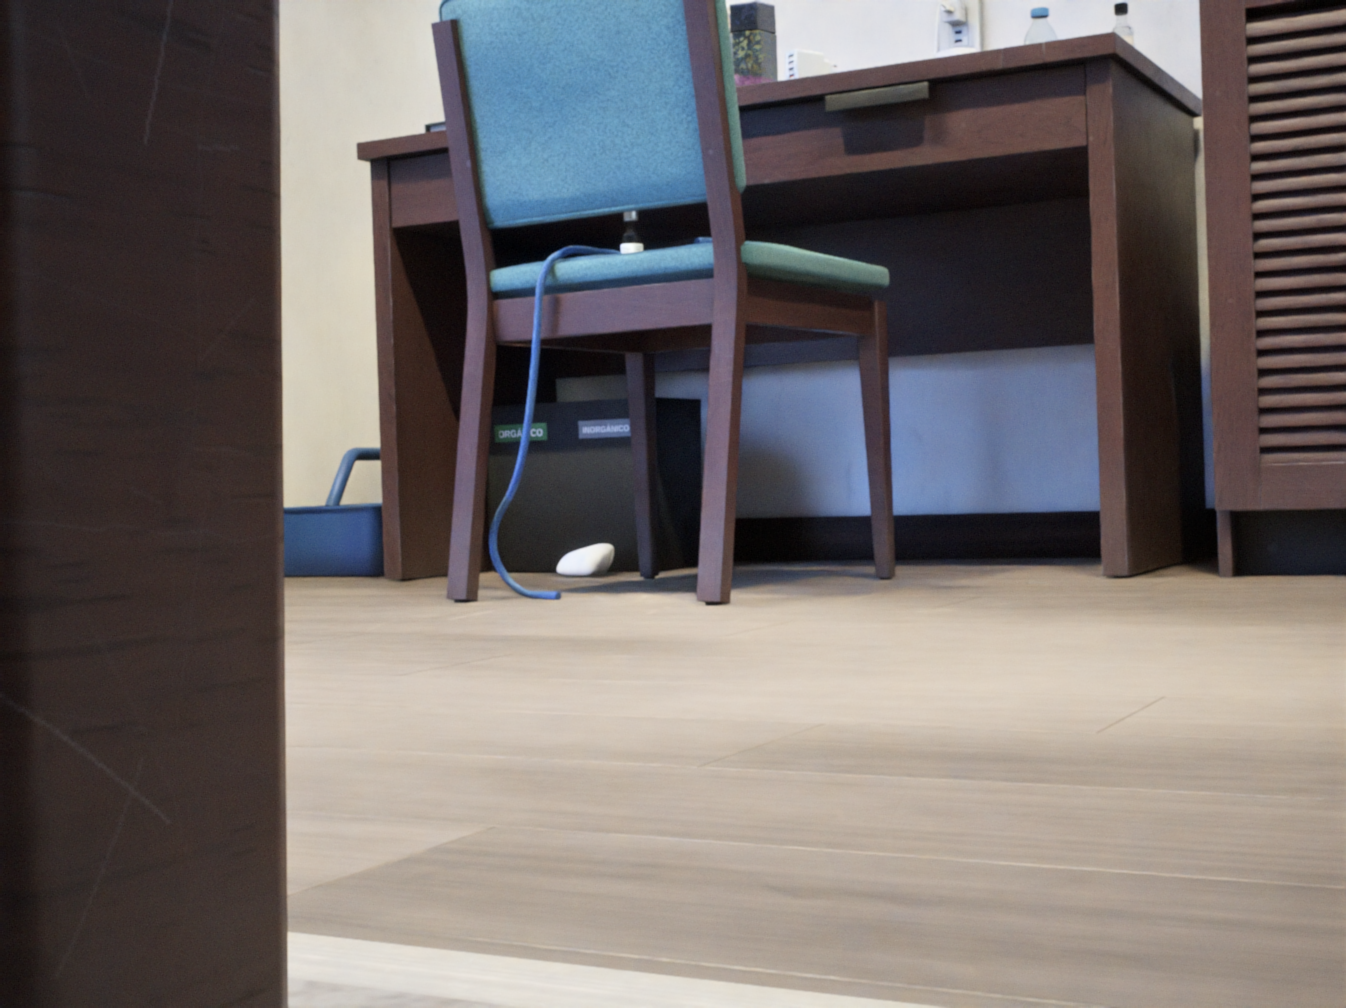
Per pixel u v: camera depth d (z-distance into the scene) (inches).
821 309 98.69
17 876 5.23
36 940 5.27
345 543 128.77
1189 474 111.78
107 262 5.50
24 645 5.24
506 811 35.27
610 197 94.28
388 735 46.58
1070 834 31.24
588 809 35.19
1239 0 94.48
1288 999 21.33
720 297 90.83
